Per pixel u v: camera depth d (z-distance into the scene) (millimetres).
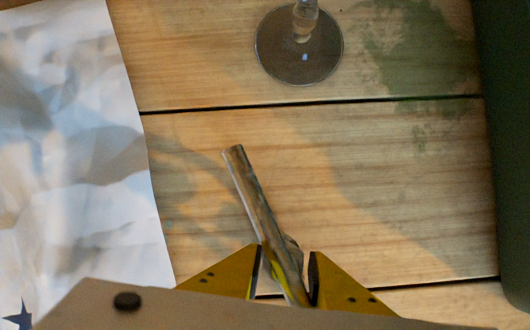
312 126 271
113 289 104
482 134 271
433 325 105
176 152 270
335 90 273
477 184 269
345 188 268
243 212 267
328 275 162
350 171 269
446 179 269
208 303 104
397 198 268
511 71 234
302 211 267
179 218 266
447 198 268
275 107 273
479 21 265
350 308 135
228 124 271
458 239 266
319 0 278
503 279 255
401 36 277
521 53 223
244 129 271
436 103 273
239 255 173
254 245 188
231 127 271
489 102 262
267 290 263
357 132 271
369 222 267
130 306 96
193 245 265
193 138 271
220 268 156
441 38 276
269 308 105
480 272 264
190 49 275
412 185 269
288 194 268
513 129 237
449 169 269
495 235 266
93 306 95
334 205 267
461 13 278
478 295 263
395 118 272
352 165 269
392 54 275
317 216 267
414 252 265
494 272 264
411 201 268
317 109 272
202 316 98
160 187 268
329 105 273
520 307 245
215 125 271
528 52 216
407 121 272
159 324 92
